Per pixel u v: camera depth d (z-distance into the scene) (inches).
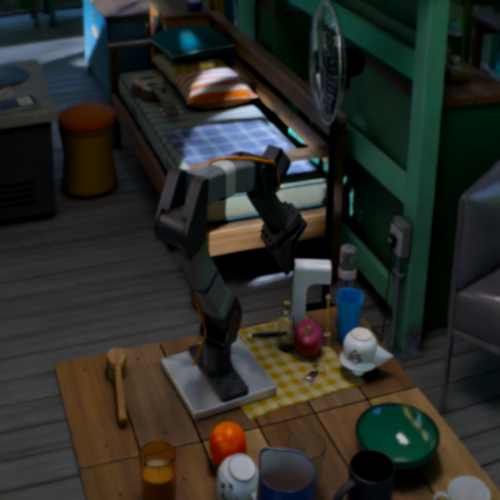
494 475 113.52
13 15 328.07
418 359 136.77
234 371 75.75
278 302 150.77
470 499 63.19
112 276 157.12
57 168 199.02
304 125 161.28
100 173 184.52
